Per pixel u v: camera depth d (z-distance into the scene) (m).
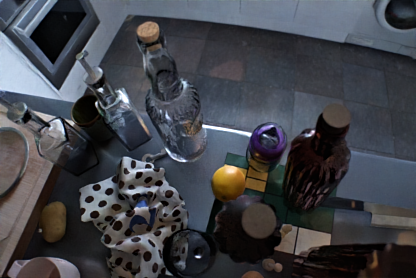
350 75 1.746
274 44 1.874
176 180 0.503
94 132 0.488
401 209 0.456
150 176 0.470
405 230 0.449
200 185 0.498
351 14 1.589
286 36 1.913
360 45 1.882
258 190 0.492
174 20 2.007
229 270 0.428
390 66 1.789
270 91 1.684
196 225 0.464
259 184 0.497
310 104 1.638
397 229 0.450
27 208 0.442
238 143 0.537
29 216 0.436
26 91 1.143
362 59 1.816
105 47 1.846
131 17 2.035
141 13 2.026
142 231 0.421
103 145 0.537
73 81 1.495
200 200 0.485
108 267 0.406
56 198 0.484
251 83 1.716
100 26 1.649
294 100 1.652
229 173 0.442
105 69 1.791
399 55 1.842
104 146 0.536
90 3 1.480
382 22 1.574
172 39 1.908
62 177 0.504
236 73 1.752
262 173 0.507
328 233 0.453
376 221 0.447
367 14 1.600
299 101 1.648
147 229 0.426
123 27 1.988
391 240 0.442
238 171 0.454
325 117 0.225
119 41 1.918
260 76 1.739
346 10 1.572
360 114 1.603
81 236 0.452
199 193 0.491
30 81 1.156
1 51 0.966
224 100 1.655
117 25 1.940
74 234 0.453
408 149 1.488
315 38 1.907
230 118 1.596
